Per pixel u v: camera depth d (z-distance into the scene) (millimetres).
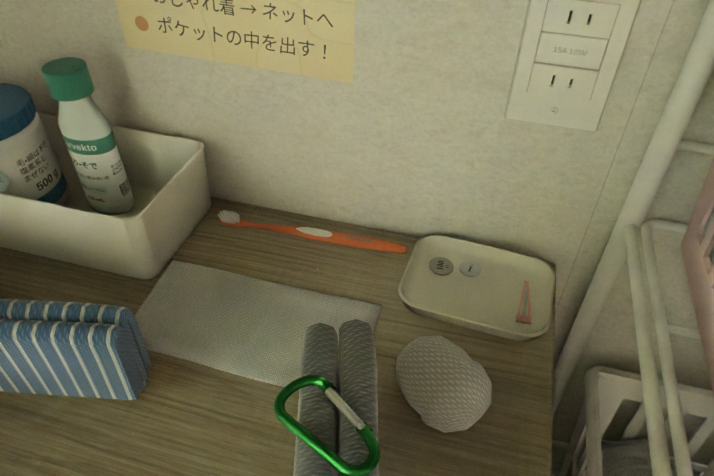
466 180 493
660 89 399
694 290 383
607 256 480
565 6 374
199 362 427
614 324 554
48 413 397
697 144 401
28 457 372
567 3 372
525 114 431
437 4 403
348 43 440
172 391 412
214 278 496
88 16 490
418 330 458
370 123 482
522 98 424
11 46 536
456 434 390
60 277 496
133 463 371
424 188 511
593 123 421
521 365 434
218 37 467
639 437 657
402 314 471
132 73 517
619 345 571
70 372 377
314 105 486
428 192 512
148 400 406
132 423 392
